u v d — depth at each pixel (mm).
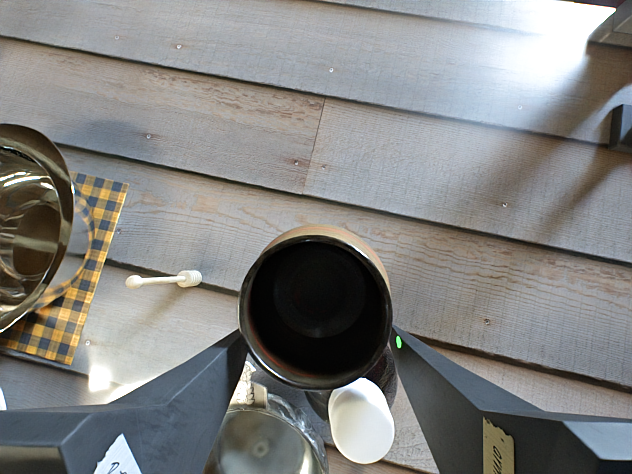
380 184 319
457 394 68
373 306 126
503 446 54
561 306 292
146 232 326
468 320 294
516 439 51
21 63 366
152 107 348
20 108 357
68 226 263
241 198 326
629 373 280
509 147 318
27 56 367
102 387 304
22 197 337
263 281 130
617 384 279
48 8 376
